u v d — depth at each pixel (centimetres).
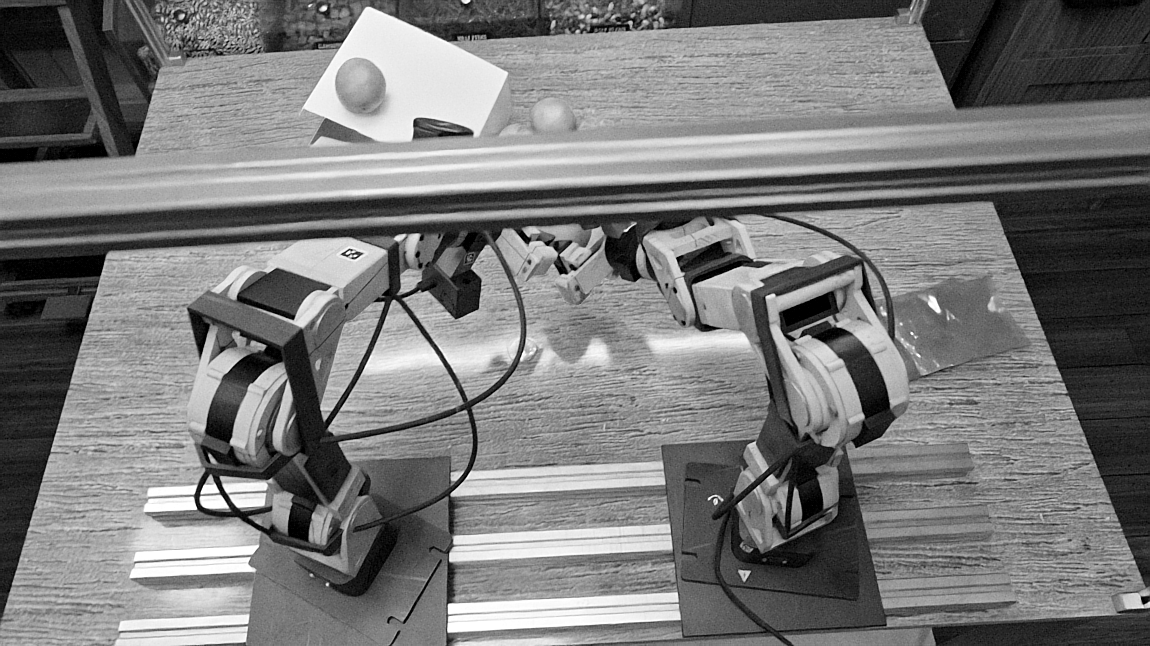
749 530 80.6
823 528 86.5
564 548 87.9
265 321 55.7
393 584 85.1
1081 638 157.1
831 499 74.1
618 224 85.7
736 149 23.2
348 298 62.2
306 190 22.5
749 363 101.7
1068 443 95.0
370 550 81.3
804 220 112.4
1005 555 88.9
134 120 223.0
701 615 83.4
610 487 91.2
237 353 59.6
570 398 100.2
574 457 96.3
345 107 107.4
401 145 23.2
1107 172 23.4
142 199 22.5
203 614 88.7
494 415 99.4
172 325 107.4
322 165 23.0
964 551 89.2
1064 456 94.3
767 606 83.6
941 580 84.9
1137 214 206.8
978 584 84.6
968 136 23.2
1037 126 22.9
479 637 86.5
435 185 22.4
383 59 112.2
